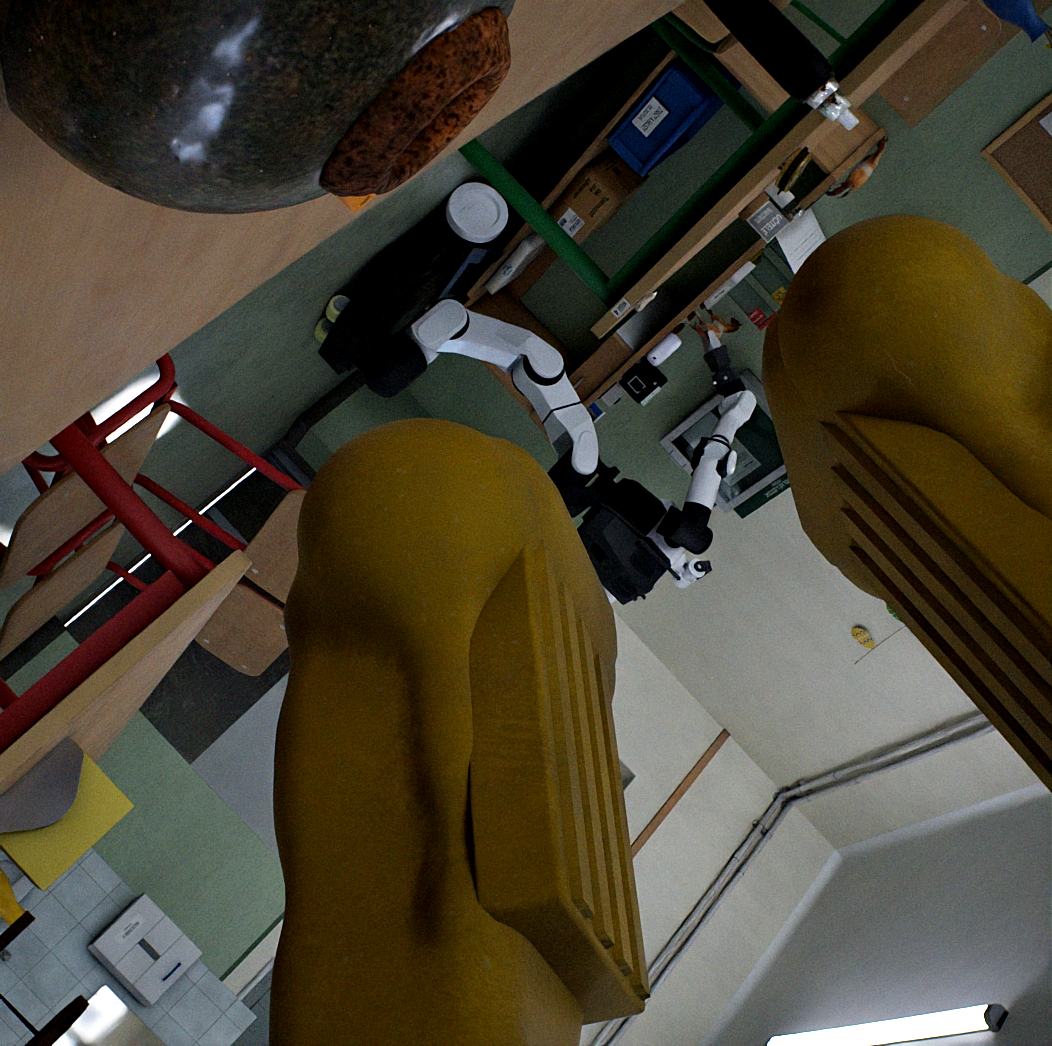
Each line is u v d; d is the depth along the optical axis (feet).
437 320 15.023
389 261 14.567
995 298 0.327
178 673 18.967
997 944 15.389
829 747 19.816
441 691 0.319
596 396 16.622
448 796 0.304
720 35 12.925
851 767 19.544
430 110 0.889
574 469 15.224
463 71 0.888
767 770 21.042
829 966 18.330
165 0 0.777
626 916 0.325
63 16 0.795
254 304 12.219
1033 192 12.842
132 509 5.849
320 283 13.631
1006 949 15.139
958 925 16.501
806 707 19.604
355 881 0.305
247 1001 16.582
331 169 0.909
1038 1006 13.673
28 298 1.349
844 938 18.702
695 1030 19.052
